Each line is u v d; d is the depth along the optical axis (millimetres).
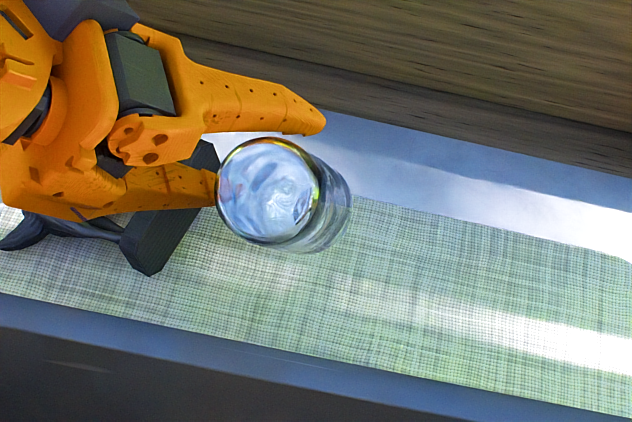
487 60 506
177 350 290
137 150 316
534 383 436
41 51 316
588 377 440
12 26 318
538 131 526
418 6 486
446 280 462
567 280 468
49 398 318
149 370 294
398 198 490
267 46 532
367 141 509
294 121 357
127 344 290
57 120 315
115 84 312
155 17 532
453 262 468
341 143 507
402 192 492
